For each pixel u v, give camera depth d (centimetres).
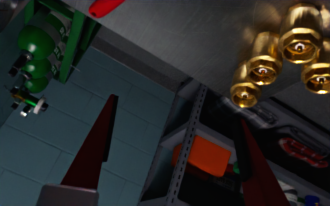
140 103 186.0
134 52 193.3
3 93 119.3
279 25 37.8
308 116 191.9
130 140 172.5
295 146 183.4
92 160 10.2
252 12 37.5
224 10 38.6
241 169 12.6
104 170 158.5
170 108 194.5
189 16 41.3
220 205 181.8
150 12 42.9
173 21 43.0
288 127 187.1
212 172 152.1
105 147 11.0
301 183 162.7
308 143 190.6
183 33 44.3
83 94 171.0
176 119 193.4
